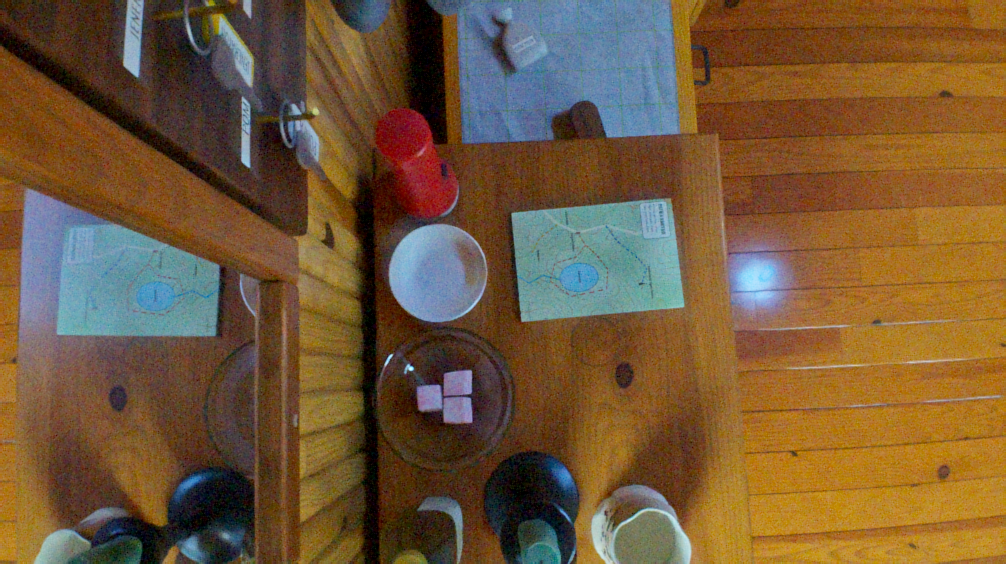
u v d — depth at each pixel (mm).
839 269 1562
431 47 1576
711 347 740
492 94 1128
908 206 1580
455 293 740
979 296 1555
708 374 736
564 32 1141
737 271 1560
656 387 734
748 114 1606
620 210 752
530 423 729
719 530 717
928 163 1593
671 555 672
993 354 1539
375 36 934
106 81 249
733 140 1598
